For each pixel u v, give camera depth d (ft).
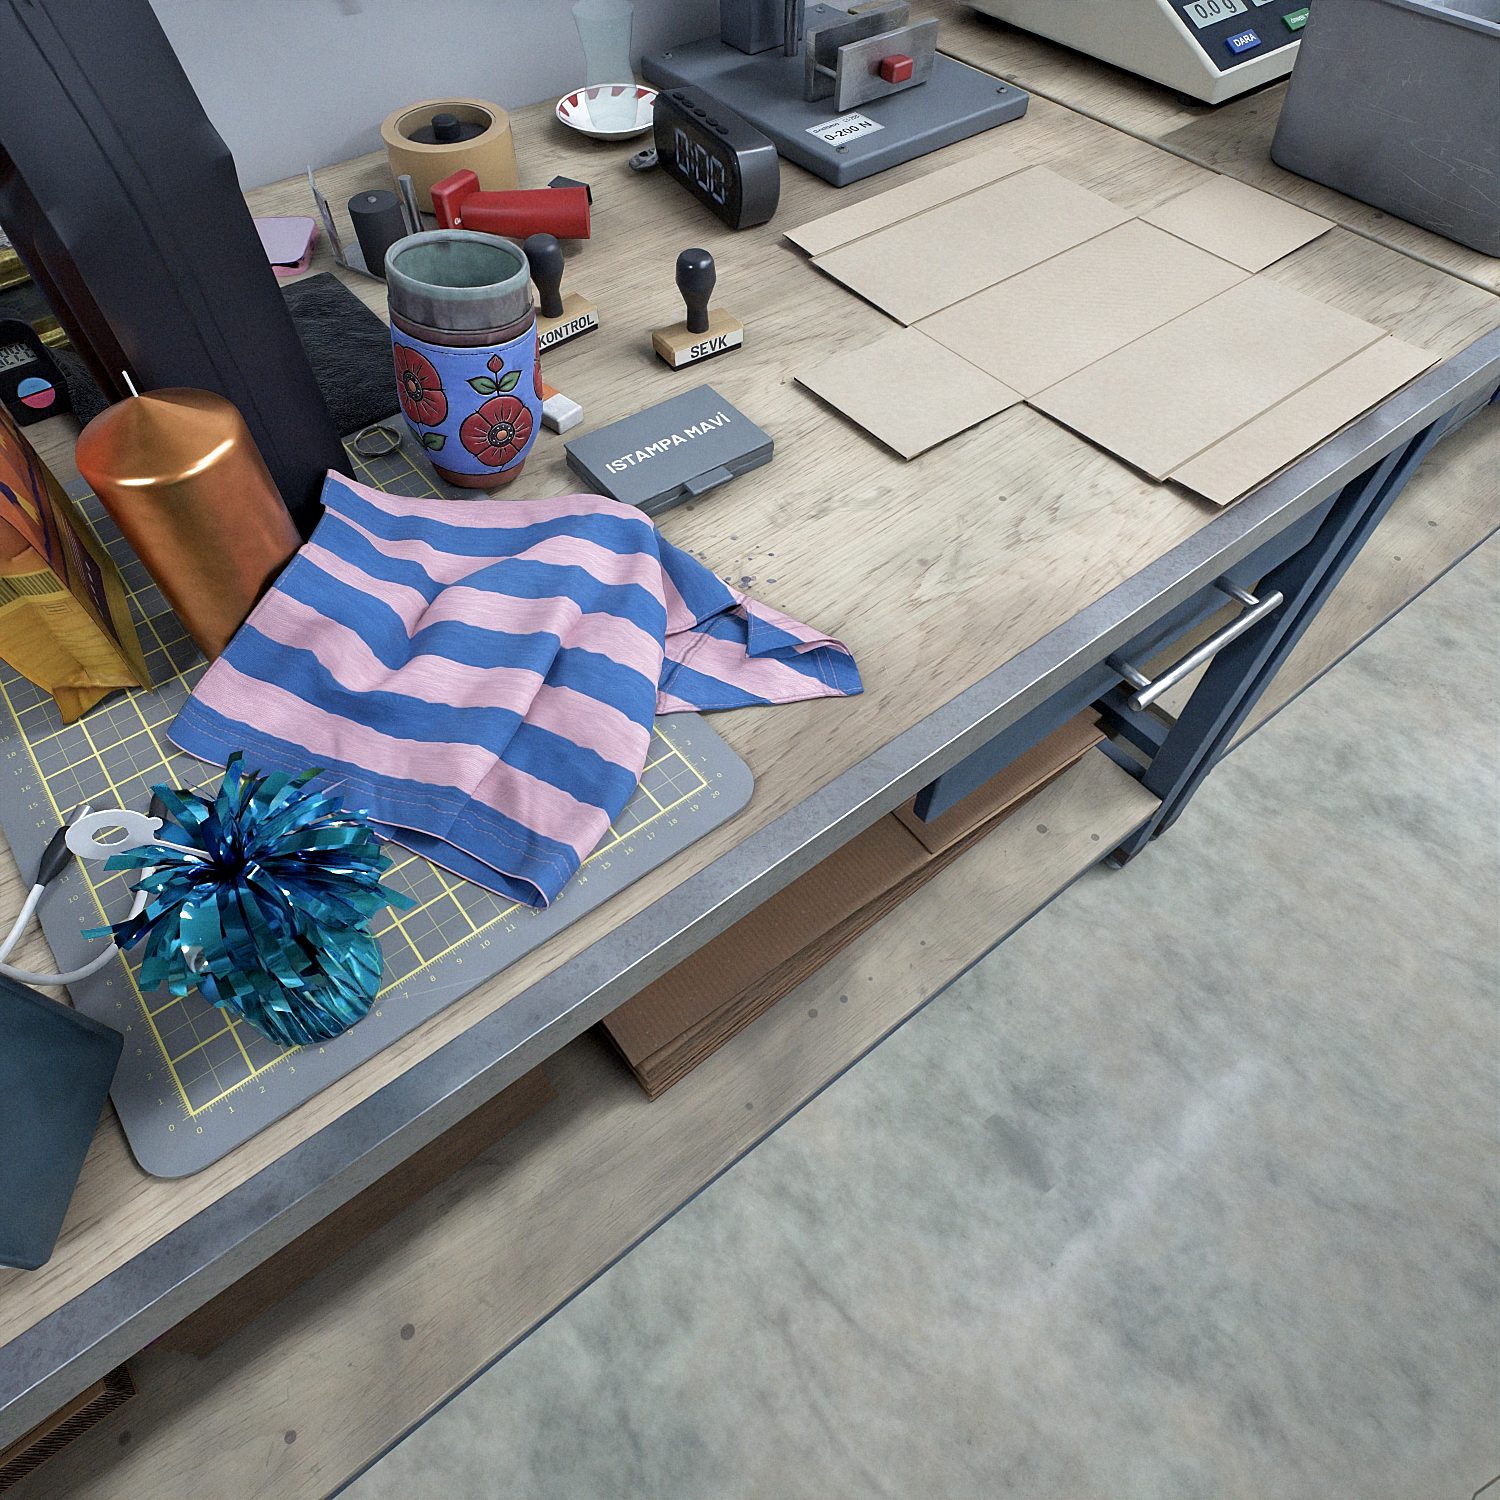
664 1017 3.195
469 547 1.864
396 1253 3.098
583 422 2.138
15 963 1.400
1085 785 4.144
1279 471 2.043
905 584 1.848
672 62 3.128
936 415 2.129
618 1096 3.385
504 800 1.533
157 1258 1.177
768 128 2.862
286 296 2.408
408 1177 3.042
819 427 2.129
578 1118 3.341
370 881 1.166
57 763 1.587
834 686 1.688
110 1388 2.757
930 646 1.756
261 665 1.589
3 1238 1.083
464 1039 1.334
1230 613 4.730
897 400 2.159
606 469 1.961
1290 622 3.314
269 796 1.110
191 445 1.359
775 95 2.981
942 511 1.969
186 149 1.387
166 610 1.787
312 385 1.737
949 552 1.899
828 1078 3.435
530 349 1.798
